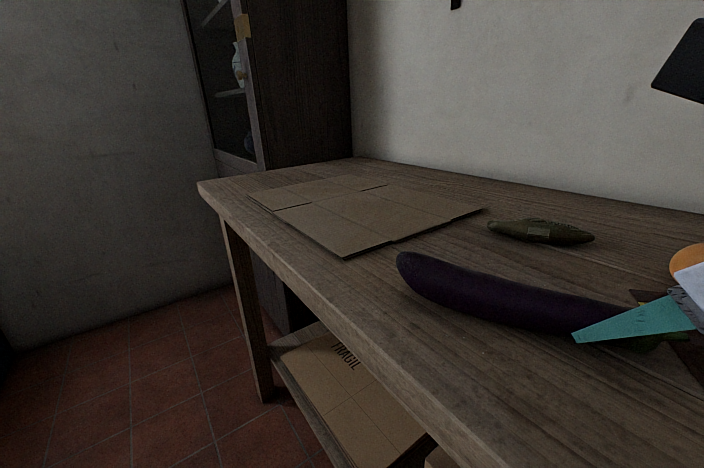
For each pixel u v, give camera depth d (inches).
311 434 44.37
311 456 41.63
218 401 50.15
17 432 47.30
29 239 58.88
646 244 16.88
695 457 7.22
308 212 23.82
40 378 56.72
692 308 5.98
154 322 69.87
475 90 31.04
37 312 62.77
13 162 54.81
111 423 47.69
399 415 34.74
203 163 71.42
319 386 38.80
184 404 50.00
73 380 55.84
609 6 21.67
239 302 43.22
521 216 21.61
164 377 55.28
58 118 56.26
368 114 45.43
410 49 36.34
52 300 63.51
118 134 61.51
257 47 38.66
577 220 20.44
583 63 23.56
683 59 6.33
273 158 43.89
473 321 11.80
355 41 43.84
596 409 8.36
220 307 73.81
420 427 33.38
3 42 50.39
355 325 11.91
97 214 63.39
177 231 72.60
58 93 55.35
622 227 19.07
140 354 60.86
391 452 31.18
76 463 42.58
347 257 16.89
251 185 34.33
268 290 60.01
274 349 48.13
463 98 32.32
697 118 19.66
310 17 41.13
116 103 60.00
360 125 47.63
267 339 62.83
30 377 57.08
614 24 21.68
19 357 62.01
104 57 57.24
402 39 36.95
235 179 37.66
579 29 23.27
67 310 65.40
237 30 39.07
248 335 44.20
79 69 55.92
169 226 71.35
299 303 54.04
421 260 12.49
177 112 65.81
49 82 54.38
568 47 24.07
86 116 58.21
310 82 43.66
